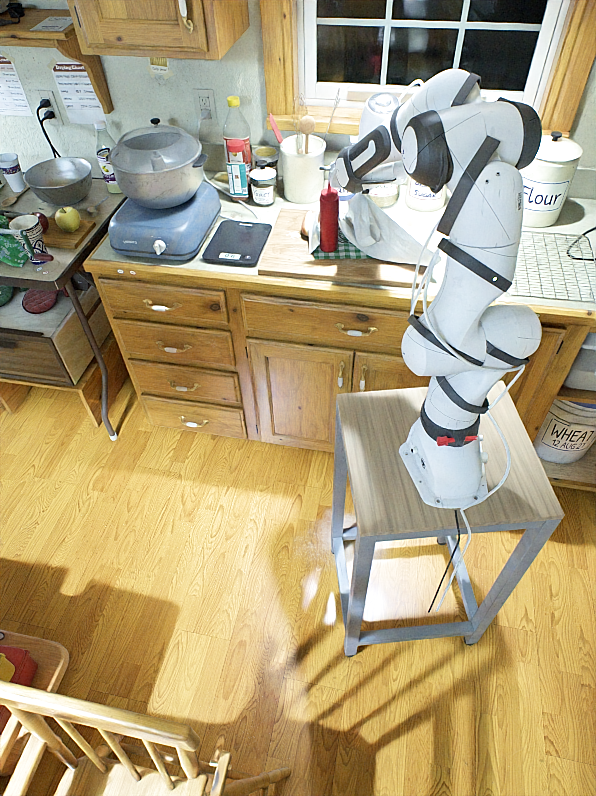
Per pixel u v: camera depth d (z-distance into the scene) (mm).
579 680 1666
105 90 1848
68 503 2128
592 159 1721
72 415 2429
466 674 1685
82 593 1886
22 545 2013
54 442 2330
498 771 1518
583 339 1501
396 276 1508
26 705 806
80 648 1765
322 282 1531
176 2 1341
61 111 1961
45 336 1986
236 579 1906
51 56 1823
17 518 2089
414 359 941
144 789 1053
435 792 1490
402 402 1326
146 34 1409
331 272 1528
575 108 1607
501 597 1436
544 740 1564
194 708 1641
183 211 1604
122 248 1602
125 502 2124
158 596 1872
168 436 2337
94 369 2238
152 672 1711
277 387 1897
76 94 1902
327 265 1550
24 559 1976
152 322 1787
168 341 1821
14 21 1628
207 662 1727
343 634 1773
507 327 934
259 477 2186
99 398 2348
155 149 1668
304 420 2005
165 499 2129
